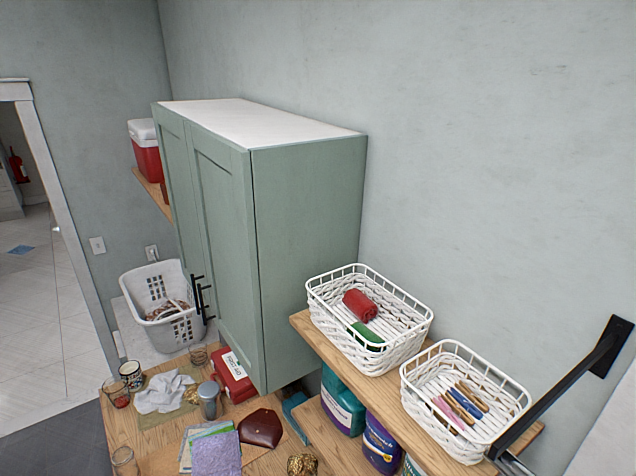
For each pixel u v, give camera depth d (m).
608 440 0.567
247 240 0.791
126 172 2.175
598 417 0.571
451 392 0.704
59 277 4.013
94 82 1.911
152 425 1.428
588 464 0.604
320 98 0.973
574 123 0.508
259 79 1.222
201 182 0.996
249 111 1.110
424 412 0.629
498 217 0.639
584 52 0.478
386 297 0.895
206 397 1.384
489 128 0.611
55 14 1.721
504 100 0.579
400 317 0.866
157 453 1.328
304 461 1.281
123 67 1.956
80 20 1.780
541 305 0.616
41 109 1.833
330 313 0.920
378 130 0.826
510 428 0.390
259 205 0.762
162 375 1.598
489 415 0.674
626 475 0.558
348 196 0.899
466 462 0.591
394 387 0.731
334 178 0.850
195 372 1.664
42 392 2.703
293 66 1.038
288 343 0.998
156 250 2.471
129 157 2.151
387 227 0.885
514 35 0.542
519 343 0.669
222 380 1.562
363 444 0.958
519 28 0.534
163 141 1.249
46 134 1.885
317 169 0.811
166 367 1.686
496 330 0.703
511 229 0.625
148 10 1.917
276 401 1.541
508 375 0.707
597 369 0.562
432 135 0.709
